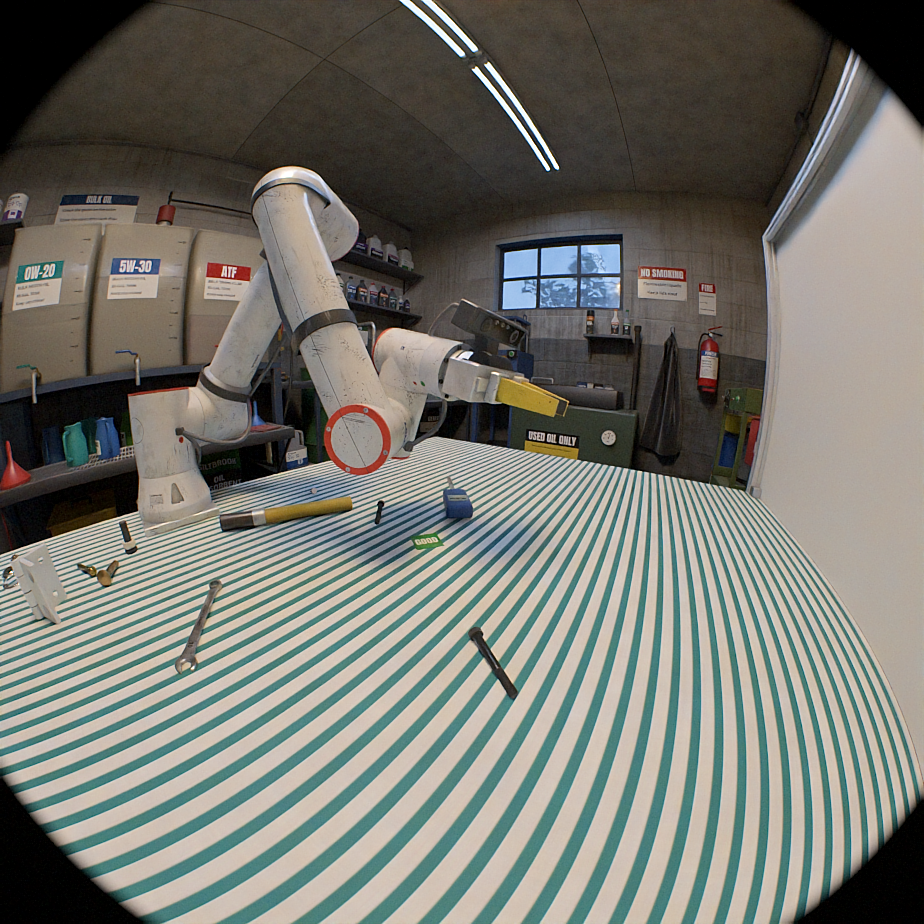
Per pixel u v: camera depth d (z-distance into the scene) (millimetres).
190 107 582
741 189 1284
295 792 106
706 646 227
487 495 632
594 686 206
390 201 2381
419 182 2079
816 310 347
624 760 137
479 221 2622
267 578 315
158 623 199
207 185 1200
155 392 333
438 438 1203
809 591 262
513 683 214
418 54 718
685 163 1288
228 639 214
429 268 3033
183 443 394
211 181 1209
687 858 55
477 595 328
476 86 982
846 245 195
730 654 209
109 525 332
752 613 256
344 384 324
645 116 982
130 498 1324
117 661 135
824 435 350
